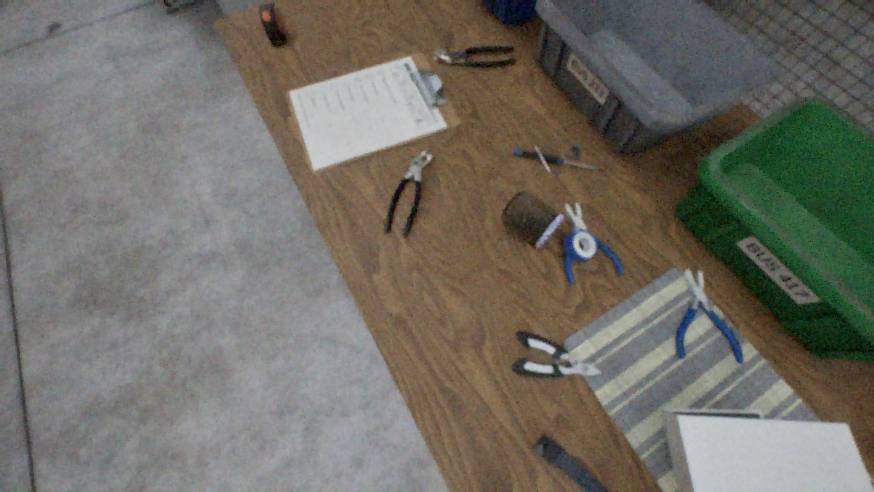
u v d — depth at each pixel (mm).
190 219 1504
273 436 1182
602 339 508
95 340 1308
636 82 698
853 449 331
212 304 1359
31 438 1183
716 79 617
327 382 1248
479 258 559
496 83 705
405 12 790
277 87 704
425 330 515
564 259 558
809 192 569
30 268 1421
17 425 1199
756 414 466
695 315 520
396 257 560
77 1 2071
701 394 479
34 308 1357
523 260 557
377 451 1164
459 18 782
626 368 492
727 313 523
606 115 599
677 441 405
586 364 487
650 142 586
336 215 590
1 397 1233
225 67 1855
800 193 579
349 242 571
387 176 620
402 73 711
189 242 1462
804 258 419
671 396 478
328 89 695
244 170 1601
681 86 672
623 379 486
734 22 1973
